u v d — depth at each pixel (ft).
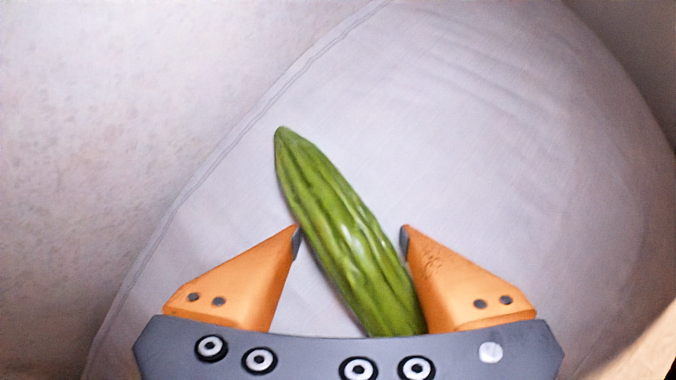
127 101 0.295
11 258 0.188
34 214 0.222
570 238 0.441
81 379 0.574
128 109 0.306
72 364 0.482
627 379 0.300
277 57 0.508
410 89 0.533
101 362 0.563
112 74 0.242
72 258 0.349
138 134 0.357
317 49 0.563
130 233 0.494
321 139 0.544
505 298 0.203
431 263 0.299
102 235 0.409
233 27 0.359
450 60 0.529
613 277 0.397
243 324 0.208
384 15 0.565
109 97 0.262
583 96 0.467
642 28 0.284
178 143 0.460
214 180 0.565
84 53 0.183
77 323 0.445
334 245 0.390
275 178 0.546
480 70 0.517
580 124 0.463
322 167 0.432
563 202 0.454
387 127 0.529
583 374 0.368
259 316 0.246
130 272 0.568
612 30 0.442
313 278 0.512
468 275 0.259
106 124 0.285
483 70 0.516
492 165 0.490
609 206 0.425
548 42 0.498
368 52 0.556
